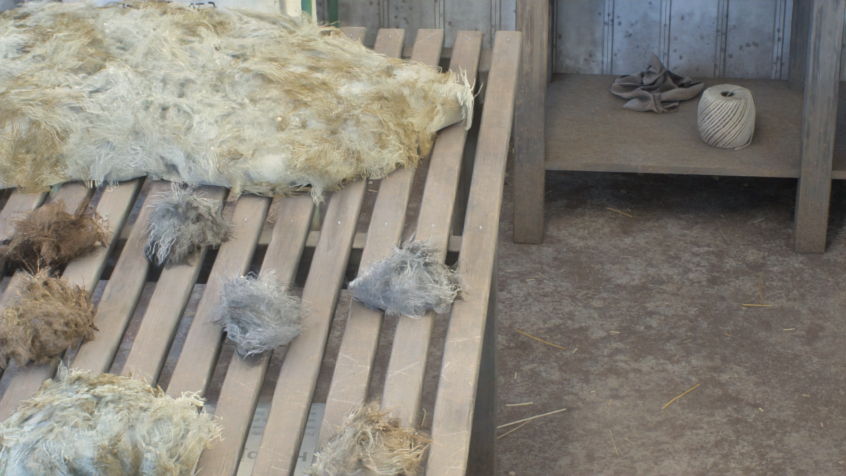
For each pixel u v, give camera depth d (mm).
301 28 2978
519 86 4191
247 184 2681
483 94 3108
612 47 4678
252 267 2644
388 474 2127
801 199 4245
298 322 2415
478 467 3397
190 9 3024
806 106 4157
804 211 4256
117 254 2653
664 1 4616
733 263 4266
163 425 2076
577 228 4404
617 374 3899
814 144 4190
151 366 2335
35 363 2342
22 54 2869
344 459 2113
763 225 4409
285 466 2161
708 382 3871
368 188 4575
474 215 2645
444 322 4070
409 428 2163
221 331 2402
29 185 2702
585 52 4690
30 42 2865
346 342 2377
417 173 4636
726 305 4118
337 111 2751
